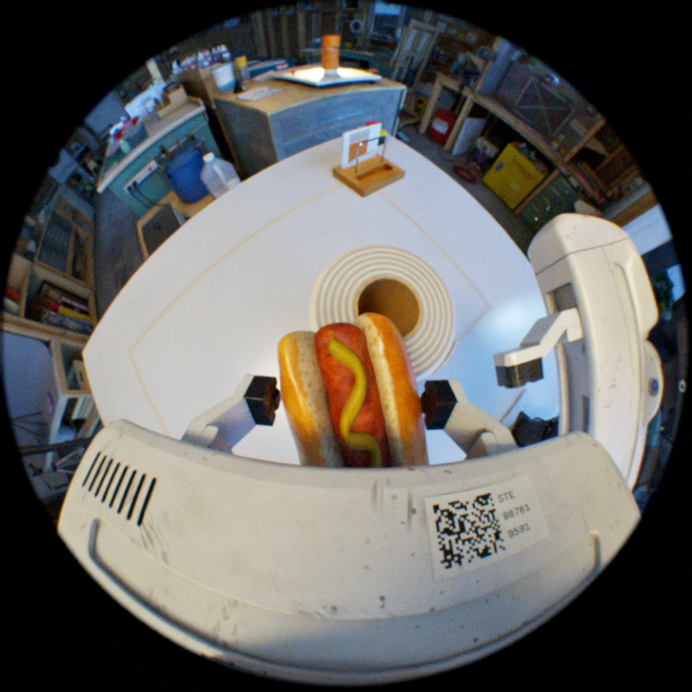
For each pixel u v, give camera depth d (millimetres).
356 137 369
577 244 54
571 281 60
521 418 398
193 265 429
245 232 445
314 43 1039
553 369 435
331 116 608
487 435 62
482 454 59
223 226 446
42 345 439
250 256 436
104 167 444
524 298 458
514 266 471
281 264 436
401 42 542
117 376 377
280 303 424
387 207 470
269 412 88
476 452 63
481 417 70
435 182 497
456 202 489
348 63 1219
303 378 86
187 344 403
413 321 149
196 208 804
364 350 87
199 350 403
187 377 393
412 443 84
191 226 444
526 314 451
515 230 1470
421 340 138
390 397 84
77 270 1010
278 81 462
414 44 553
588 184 644
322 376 90
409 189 485
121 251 1275
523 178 1128
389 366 84
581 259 53
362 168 457
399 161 504
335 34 924
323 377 89
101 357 379
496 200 1513
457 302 443
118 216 1338
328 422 90
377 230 458
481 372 423
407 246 456
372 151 447
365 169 457
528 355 67
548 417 415
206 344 405
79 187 1327
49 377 492
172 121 484
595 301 51
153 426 369
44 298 537
